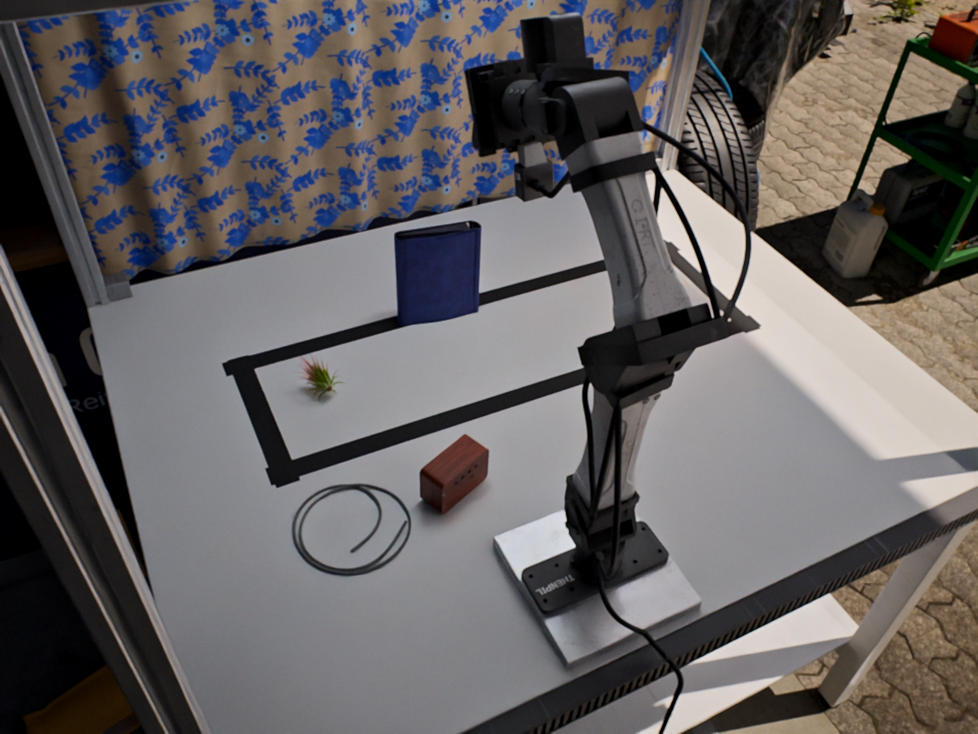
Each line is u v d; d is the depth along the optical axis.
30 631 1.970
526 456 1.291
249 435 1.297
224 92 1.448
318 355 1.439
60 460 0.466
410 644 1.053
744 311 1.581
